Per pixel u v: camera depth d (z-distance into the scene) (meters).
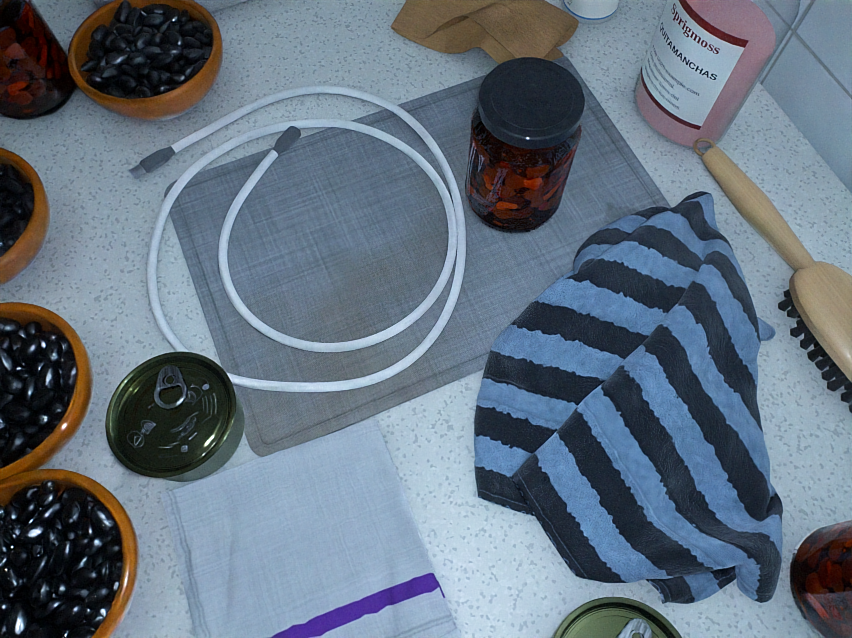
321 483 0.438
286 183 0.534
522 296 0.496
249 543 0.423
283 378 0.469
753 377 0.451
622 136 0.555
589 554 0.417
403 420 0.460
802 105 0.576
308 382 0.468
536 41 0.563
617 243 0.488
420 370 0.472
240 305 0.484
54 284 0.500
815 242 0.518
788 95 0.586
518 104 0.429
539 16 0.570
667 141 0.556
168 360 0.436
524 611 0.412
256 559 0.419
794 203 0.532
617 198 0.531
